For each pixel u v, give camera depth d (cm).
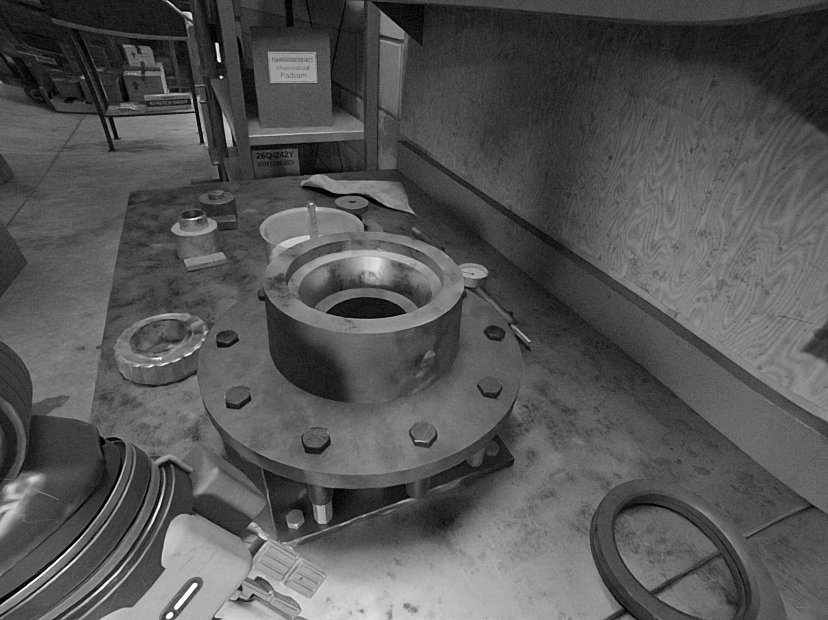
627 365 65.9
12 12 776.5
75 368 182.9
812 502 48.3
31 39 796.0
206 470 19.9
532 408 57.6
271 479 45.6
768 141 45.6
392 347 36.9
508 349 48.0
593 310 72.6
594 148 66.9
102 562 15.9
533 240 82.9
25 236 273.0
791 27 43.6
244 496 20.8
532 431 54.5
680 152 54.5
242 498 20.7
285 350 39.5
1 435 13.6
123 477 16.8
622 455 52.3
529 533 43.8
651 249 61.4
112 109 428.3
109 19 373.4
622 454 52.4
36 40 797.5
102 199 327.0
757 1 31.1
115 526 16.0
